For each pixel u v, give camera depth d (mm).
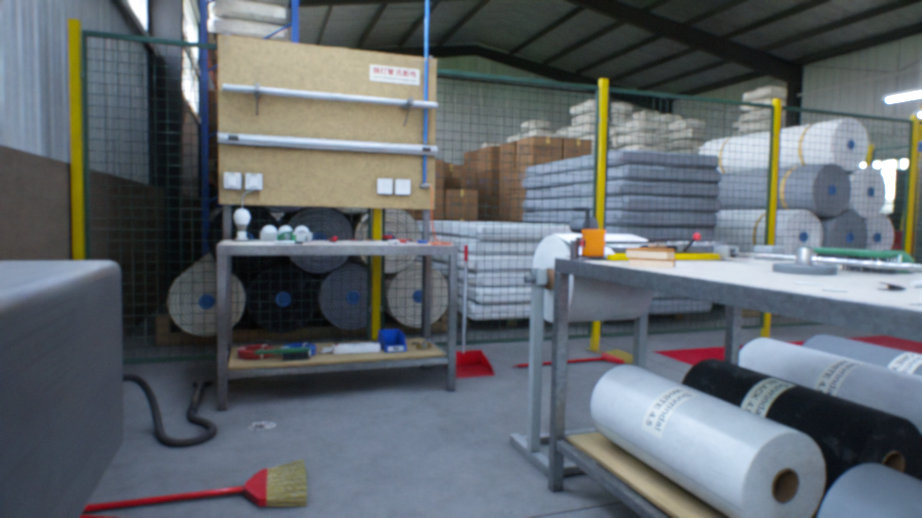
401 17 14962
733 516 1402
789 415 1672
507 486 2082
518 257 4781
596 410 1924
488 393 3185
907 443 1520
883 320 959
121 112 4922
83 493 166
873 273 1572
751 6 13295
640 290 2230
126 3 4653
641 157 5003
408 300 4507
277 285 4198
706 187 5215
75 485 159
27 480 126
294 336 4462
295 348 3015
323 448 2389
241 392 3116
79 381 163
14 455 119
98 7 4227
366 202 3515
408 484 2082
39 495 133
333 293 4327
